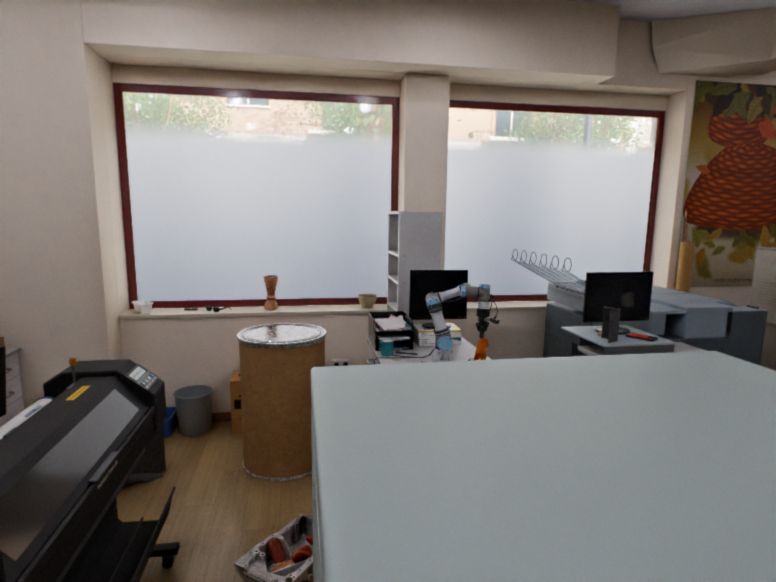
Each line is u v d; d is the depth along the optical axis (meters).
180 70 3.819
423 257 3.614
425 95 3.935
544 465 0.588
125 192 3.908
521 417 0.727
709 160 4.436
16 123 3.277
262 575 2.211
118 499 2.949
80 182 3.399
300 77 3.972
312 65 3.714
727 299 4.716
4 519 1.257
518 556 0.431
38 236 3.409
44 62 3.247
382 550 0.436
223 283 4.168
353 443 0.639
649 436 0.669
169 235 4.034
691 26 4.030
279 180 4.108
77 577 1.882
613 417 0.730
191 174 3.987
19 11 3.178
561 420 0.718
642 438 0.662
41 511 1.361
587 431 0.682
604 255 4.716
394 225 3.981
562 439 0.657
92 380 2.116
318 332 3.338
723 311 3.123
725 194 4.519
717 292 4.685
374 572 0.410
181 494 3.009
